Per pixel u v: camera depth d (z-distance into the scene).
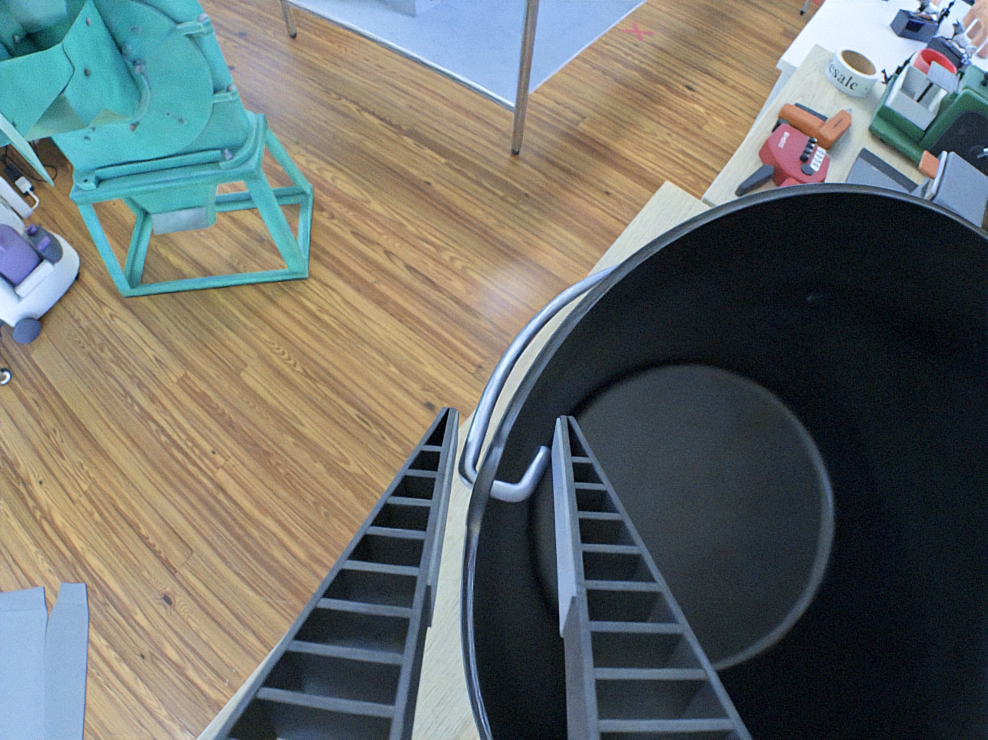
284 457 1.498
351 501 1.459
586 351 0.254
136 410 1.528
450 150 1.964
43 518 1.382
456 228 1.824
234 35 2.237
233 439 1.510
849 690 0.305
